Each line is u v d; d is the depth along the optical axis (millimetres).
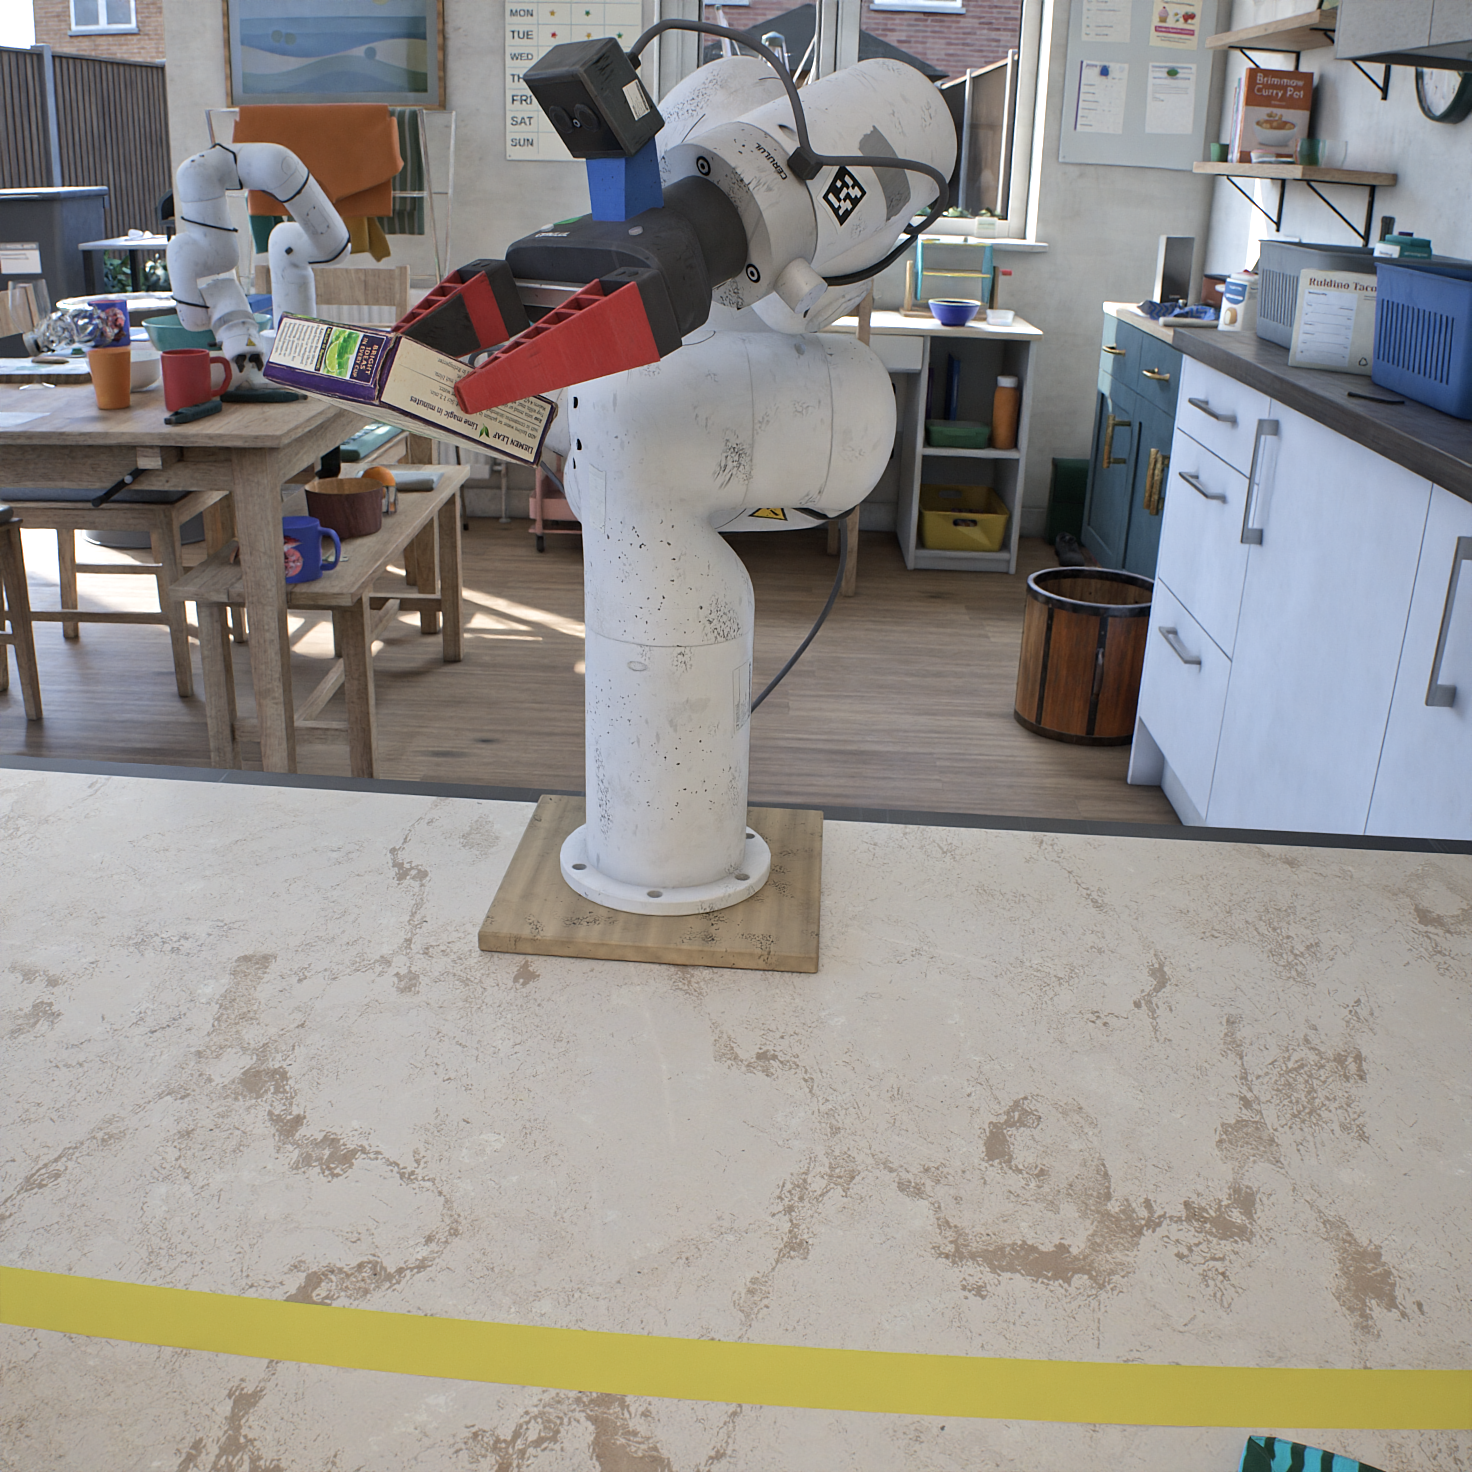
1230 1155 653
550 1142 655
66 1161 626
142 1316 542
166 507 3102
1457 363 1749
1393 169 3070
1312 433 1991
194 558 4358
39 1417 492
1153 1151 656
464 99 4424
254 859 904
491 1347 538
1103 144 4381
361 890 871
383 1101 679
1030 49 4457
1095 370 4646
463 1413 507
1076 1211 617
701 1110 680
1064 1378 528
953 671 3568
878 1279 578
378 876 888
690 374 740
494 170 4501
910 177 647
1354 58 2380
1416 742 1634
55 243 6403
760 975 794
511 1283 570
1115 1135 667
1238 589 2301
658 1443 498
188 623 3772
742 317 867
